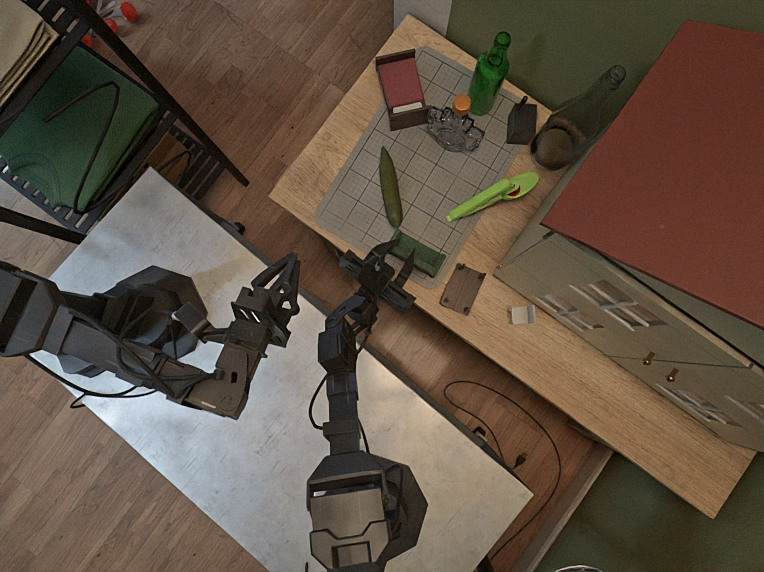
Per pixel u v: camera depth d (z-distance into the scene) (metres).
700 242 0.521
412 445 1.012
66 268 1.047
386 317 1.653
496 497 1.003
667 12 0.692
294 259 0.673
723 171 0.537
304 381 1.025
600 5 0.752
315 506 0.602
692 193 0.541
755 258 0.496
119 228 1.055
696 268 0.513
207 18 1.749
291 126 1.713
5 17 0.821
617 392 0.978
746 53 0.574
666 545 1.091
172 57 1.737
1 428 1.625
